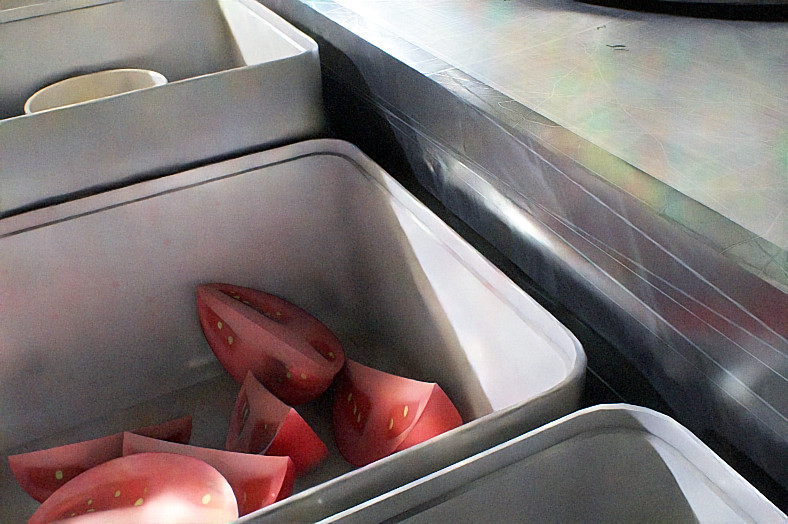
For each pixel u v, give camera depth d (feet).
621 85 0.801
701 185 0.615
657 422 0.591
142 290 1.042
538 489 0.603
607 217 0.638
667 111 0.739
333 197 1.095
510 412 0.606
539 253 0.753
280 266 1.123
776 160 0.642
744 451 0.569
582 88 0.801
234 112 1.016
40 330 1.003
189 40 1.499
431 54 0.920
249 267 1.101
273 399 0.916
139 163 0.991
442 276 0.866
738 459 0.578
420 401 0.860
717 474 0.550
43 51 1.393
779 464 0.540
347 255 1.142
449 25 1.013
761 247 0.536
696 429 0.613
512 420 0.610
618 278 0.649
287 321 1.083
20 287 0.965
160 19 1.457
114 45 1.442
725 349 0.556
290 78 1.028
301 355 1.010
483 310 0.797
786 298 0.492
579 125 0.725
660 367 0.632
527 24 0.995
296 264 1.134
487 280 0.785
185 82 0.970
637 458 0.610
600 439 0.606
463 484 0.569
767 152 0.655
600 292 0.679
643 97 0.771
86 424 1.059
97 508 0.783
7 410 1.035
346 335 1.184
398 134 0.979
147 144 0.984
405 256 0.951
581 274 0.697
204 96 0.988
